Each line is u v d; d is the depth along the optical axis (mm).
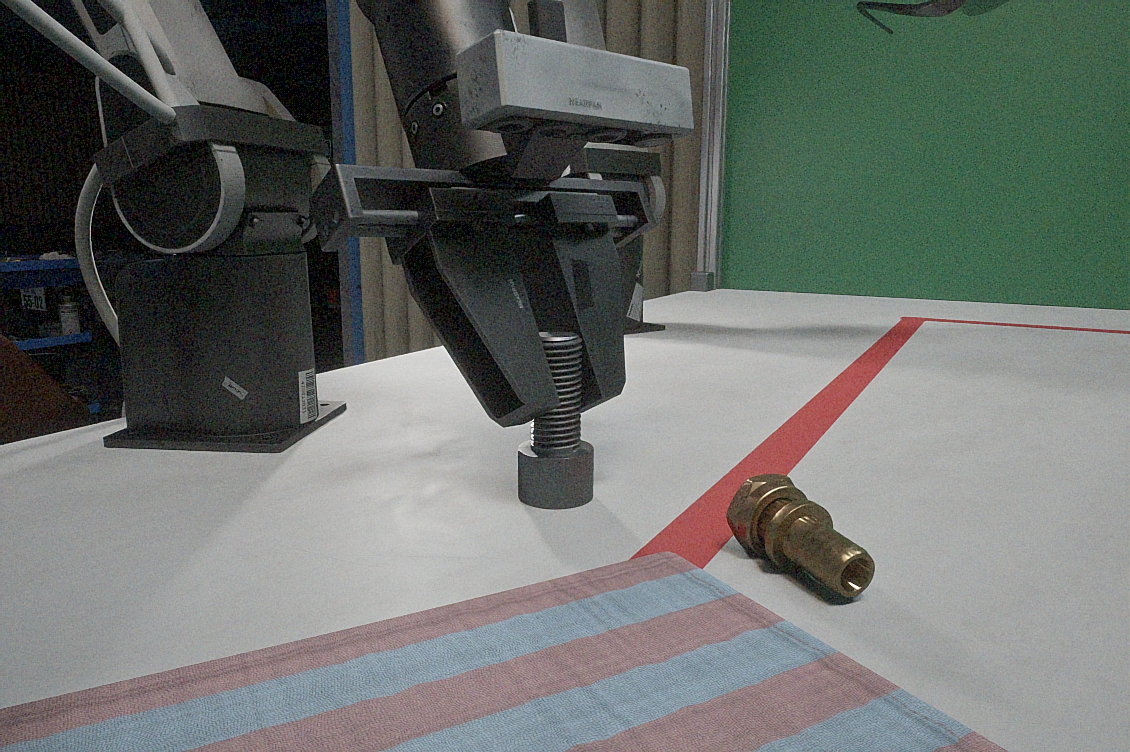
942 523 295
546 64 256
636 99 283
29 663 200
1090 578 250
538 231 327
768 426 429
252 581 246
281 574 251
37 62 6637
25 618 222
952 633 217
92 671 196
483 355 309
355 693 187
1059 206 989
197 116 341
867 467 360
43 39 6575
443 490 328
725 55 1134
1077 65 955
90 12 372
